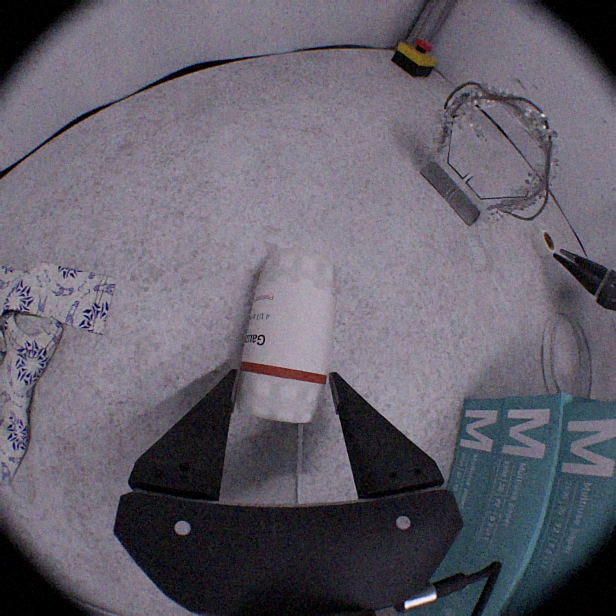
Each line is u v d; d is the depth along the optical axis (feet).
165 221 0.752
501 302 0.991
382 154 1.041
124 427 0.579
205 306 0.719
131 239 0.712
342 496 0.661
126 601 0.381
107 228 0.699
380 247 0.900
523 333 0.987
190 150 0.838
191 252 0.747
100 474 0.518
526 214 1.254
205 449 0.351
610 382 1.192
